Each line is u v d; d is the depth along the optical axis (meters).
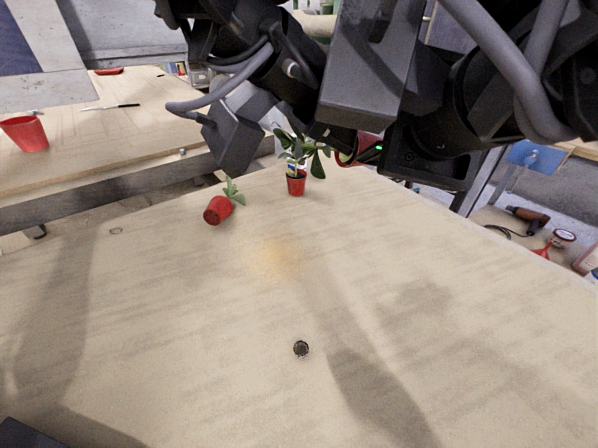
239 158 0.243
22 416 0.309
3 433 0.275
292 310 0.413
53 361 0.357
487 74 0.125
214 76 3.888
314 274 0.468
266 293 0.437
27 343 0.376
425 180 0.202
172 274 0.471
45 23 0.532
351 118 0.154
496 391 0.323
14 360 0.358
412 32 0.138
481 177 1.335
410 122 0.199
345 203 0.636
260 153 1.044
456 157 0.214
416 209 0.614
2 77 0.537
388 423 0.299
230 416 0.306
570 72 0.098
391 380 0.334
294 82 0.224
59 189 0.731
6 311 0.417
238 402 0.317
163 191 2.331
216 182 1.505
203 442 0.288
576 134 0.114
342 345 0.369
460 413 0.306
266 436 0.291
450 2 0.093
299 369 0.345
